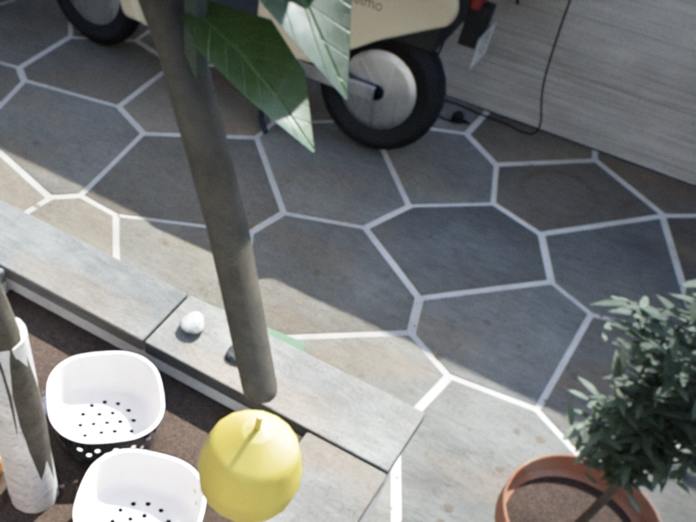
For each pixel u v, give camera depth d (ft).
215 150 1.154
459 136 10.044
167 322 6.279
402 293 8.457
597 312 8.349
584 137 9.916
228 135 10.005
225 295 1.227
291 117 1.050
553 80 9.679
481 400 7.655
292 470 1.386
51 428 6.046
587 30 9.116
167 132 10.017
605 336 4.210
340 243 8.887
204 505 5.244
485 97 10.282
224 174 1.162
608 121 9.634
